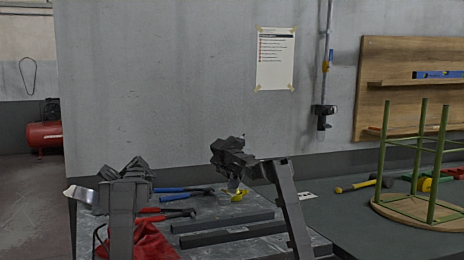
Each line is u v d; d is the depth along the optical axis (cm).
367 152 184.7
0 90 574.5
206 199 139.5
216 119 154.7
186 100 148.8
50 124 561.2
